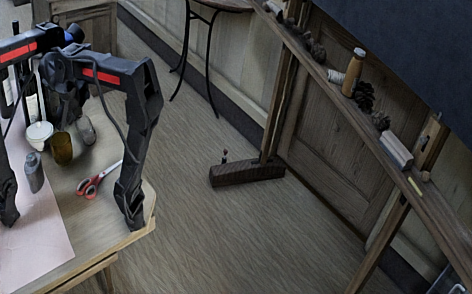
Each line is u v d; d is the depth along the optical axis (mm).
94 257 825
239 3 2174
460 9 737
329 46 1925
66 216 892
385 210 1811
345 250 1969
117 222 923
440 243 738
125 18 3774
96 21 2348
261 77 2332
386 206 1800
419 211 810
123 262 1623
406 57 957
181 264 1696
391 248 1804
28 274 729
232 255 1803
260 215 2057
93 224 897
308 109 2189
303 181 2364
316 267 1842
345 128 1996
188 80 3026
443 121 836
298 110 2245
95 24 2354
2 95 1069
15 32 1102
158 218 1881
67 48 708
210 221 1946
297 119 2282
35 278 729
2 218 788
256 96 2425
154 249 1725
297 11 1667
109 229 899
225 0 2166
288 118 2337
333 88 1179
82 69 694
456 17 754
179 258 1720
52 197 925
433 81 861
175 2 2911
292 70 2142
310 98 2151
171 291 1570
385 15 1027
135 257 1662
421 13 876
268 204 2139
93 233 876
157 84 718
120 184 844
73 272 785
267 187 2252
